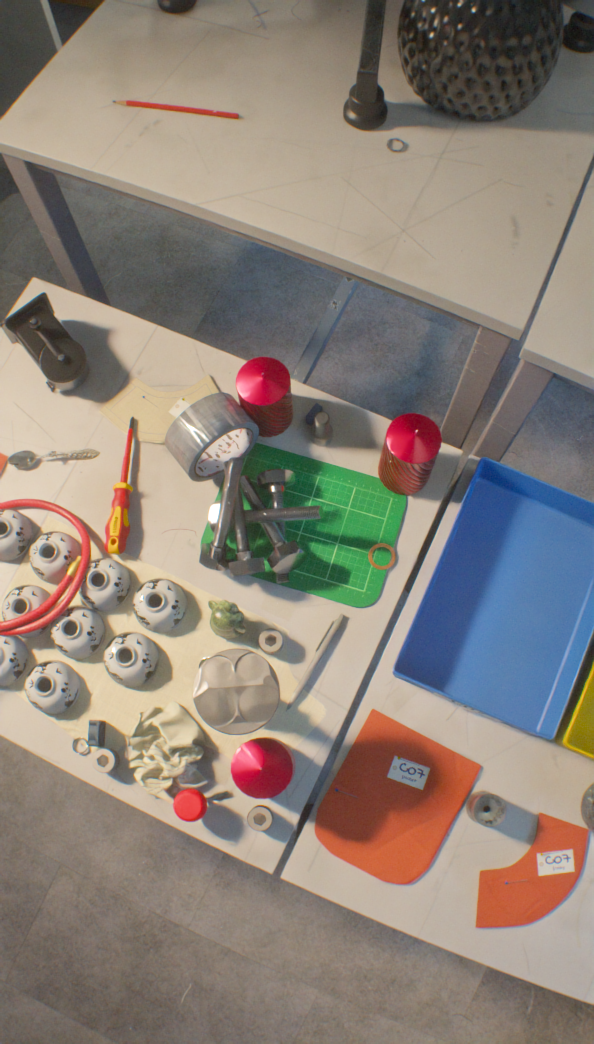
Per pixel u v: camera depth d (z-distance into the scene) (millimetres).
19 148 900
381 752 947
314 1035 1487
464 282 841
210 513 991
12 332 1021
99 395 1086
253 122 907
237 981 1520
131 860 1591
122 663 944
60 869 1583
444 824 922
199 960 1532
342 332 1942
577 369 812
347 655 985
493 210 870
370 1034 1488
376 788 935
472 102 861
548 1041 1477
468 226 863
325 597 1003
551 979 870
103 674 976
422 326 1948
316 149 894
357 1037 1486
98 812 1619
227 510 959
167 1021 1493
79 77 934
